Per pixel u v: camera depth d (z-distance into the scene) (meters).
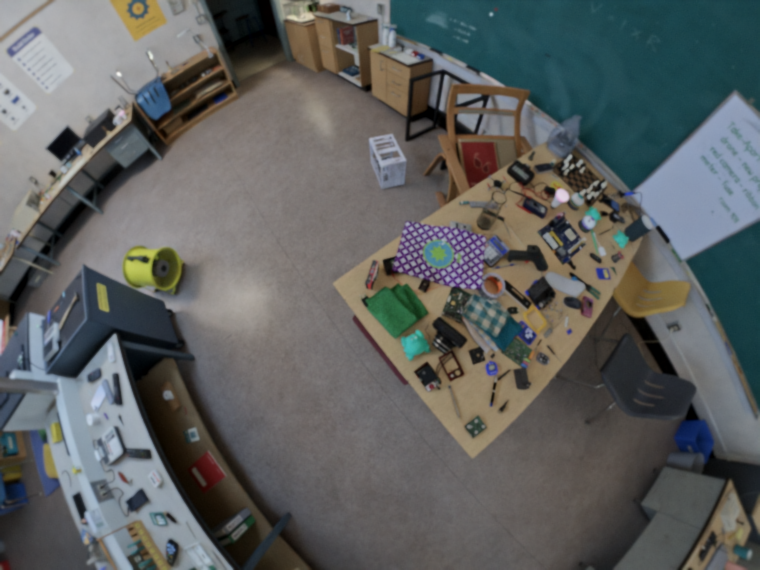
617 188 1.266
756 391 0.641
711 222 0.747
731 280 0.733
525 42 1.103
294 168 2.214
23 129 0.981
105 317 0.956
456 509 1.316
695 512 0.618
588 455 1.366
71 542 0.856
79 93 1.301
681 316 1.190
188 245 1.980
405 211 2.027
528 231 1.137
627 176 1.151
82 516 0.561
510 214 1.168
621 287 1.335
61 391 0.719
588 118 1.149
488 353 0.961
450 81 1.864
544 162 1.298
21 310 1.777
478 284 1.005
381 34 1.970
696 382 1.168
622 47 0.669
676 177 0.841
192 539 0.646
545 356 0.934
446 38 1.522
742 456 0.736
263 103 2.647
